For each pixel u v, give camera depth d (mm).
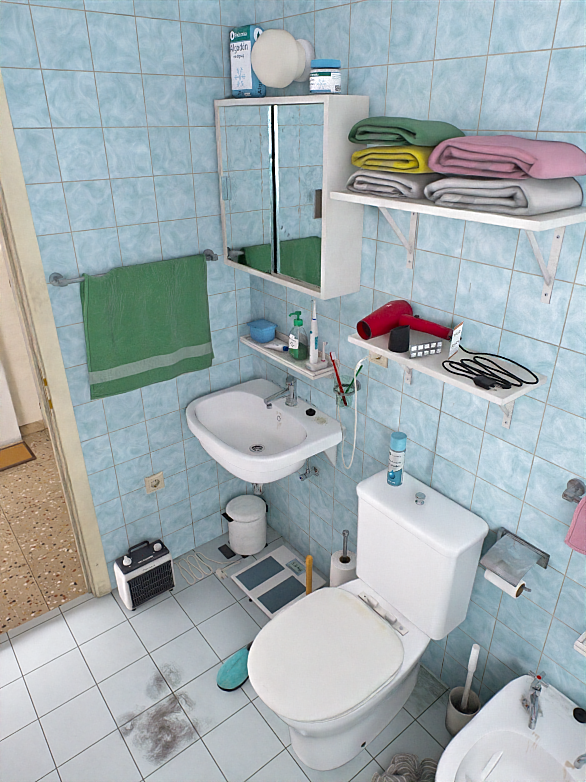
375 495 1671
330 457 2060
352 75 1510
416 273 1528
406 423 1731
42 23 1492
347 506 2123
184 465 2350
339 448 2057
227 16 1796
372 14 1403
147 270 1852
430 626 1628
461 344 1475
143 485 2251
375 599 1789
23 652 2066
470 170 1071
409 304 1554
